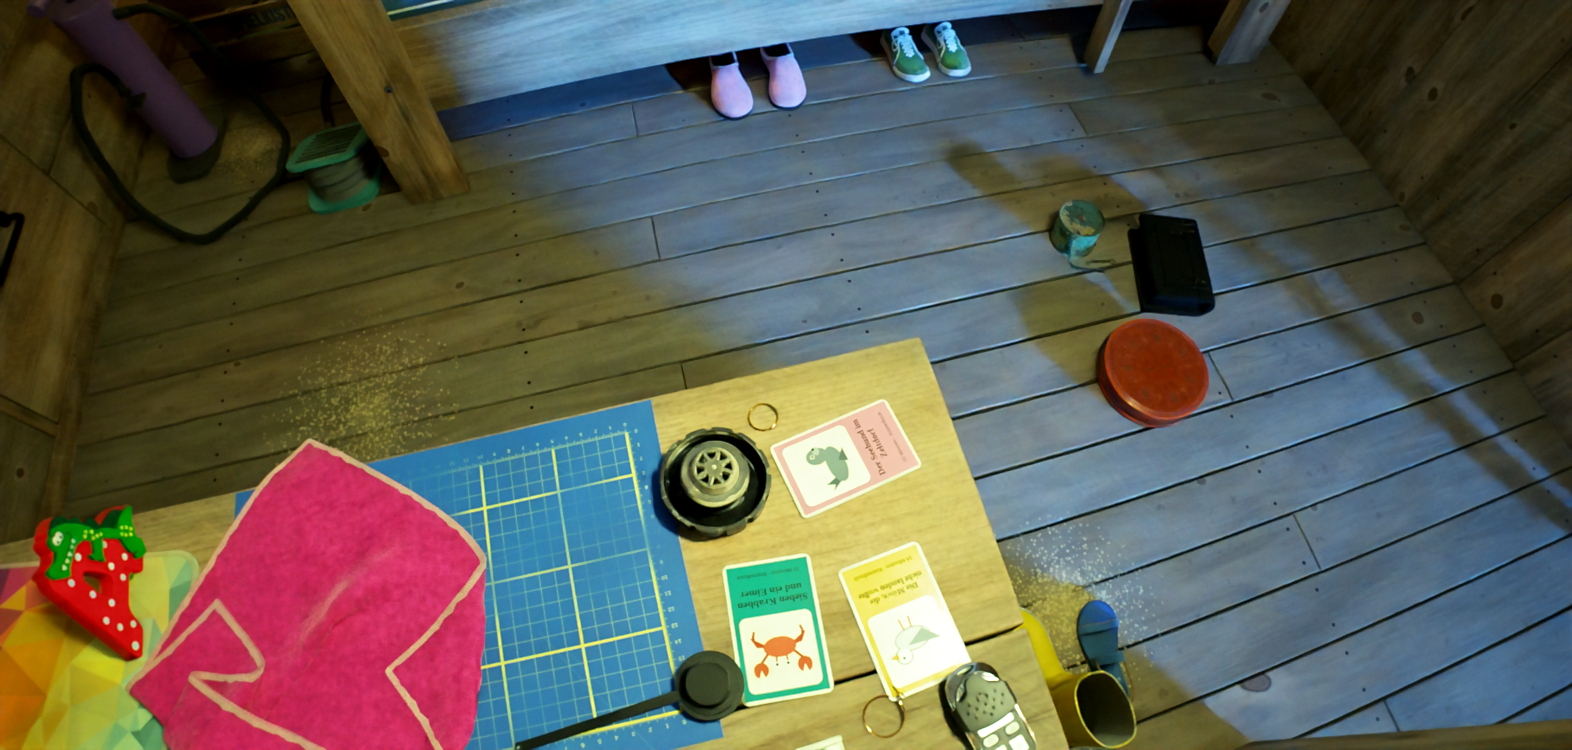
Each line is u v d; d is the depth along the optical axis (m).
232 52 1.652
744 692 0.429
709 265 1.442
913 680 0.434
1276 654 1.118
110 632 0.399
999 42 1.774
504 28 1.249
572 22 1.280
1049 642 1.096
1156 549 1.200
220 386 1.296
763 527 0.479
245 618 0.432
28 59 1.248
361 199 1.491
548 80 1.374
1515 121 1.272
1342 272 1.481
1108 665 1.101
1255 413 1.321
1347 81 1.634
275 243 1.453
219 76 1.697
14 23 1.223
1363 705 1.096
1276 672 1.104
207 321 1.369
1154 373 1.301
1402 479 1.262
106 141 1.441
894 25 1.481
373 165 1.529
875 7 1.429
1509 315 1.371
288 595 0.440
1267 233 1.530
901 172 1.561
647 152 1.574
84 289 1.315
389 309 1.383
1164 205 1.546
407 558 0.451
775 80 1.621
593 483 0.487
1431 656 1.112
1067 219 1.432
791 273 1.437
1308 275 1.474
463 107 1.637
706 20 1.357
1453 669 1.102
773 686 0.431
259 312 1.374
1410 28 1.438
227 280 1.408
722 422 0.512
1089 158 1.600
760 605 0.454
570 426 0.505
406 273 1.422
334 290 1.410
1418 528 1.218
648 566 0.462
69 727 0.396
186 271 1.417
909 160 1.578
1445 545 1.203
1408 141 1.515
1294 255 1.497
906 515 0.485
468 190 1.513
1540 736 0.558
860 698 0.431
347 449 1.246
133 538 0.441
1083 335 1.389
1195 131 1.657
